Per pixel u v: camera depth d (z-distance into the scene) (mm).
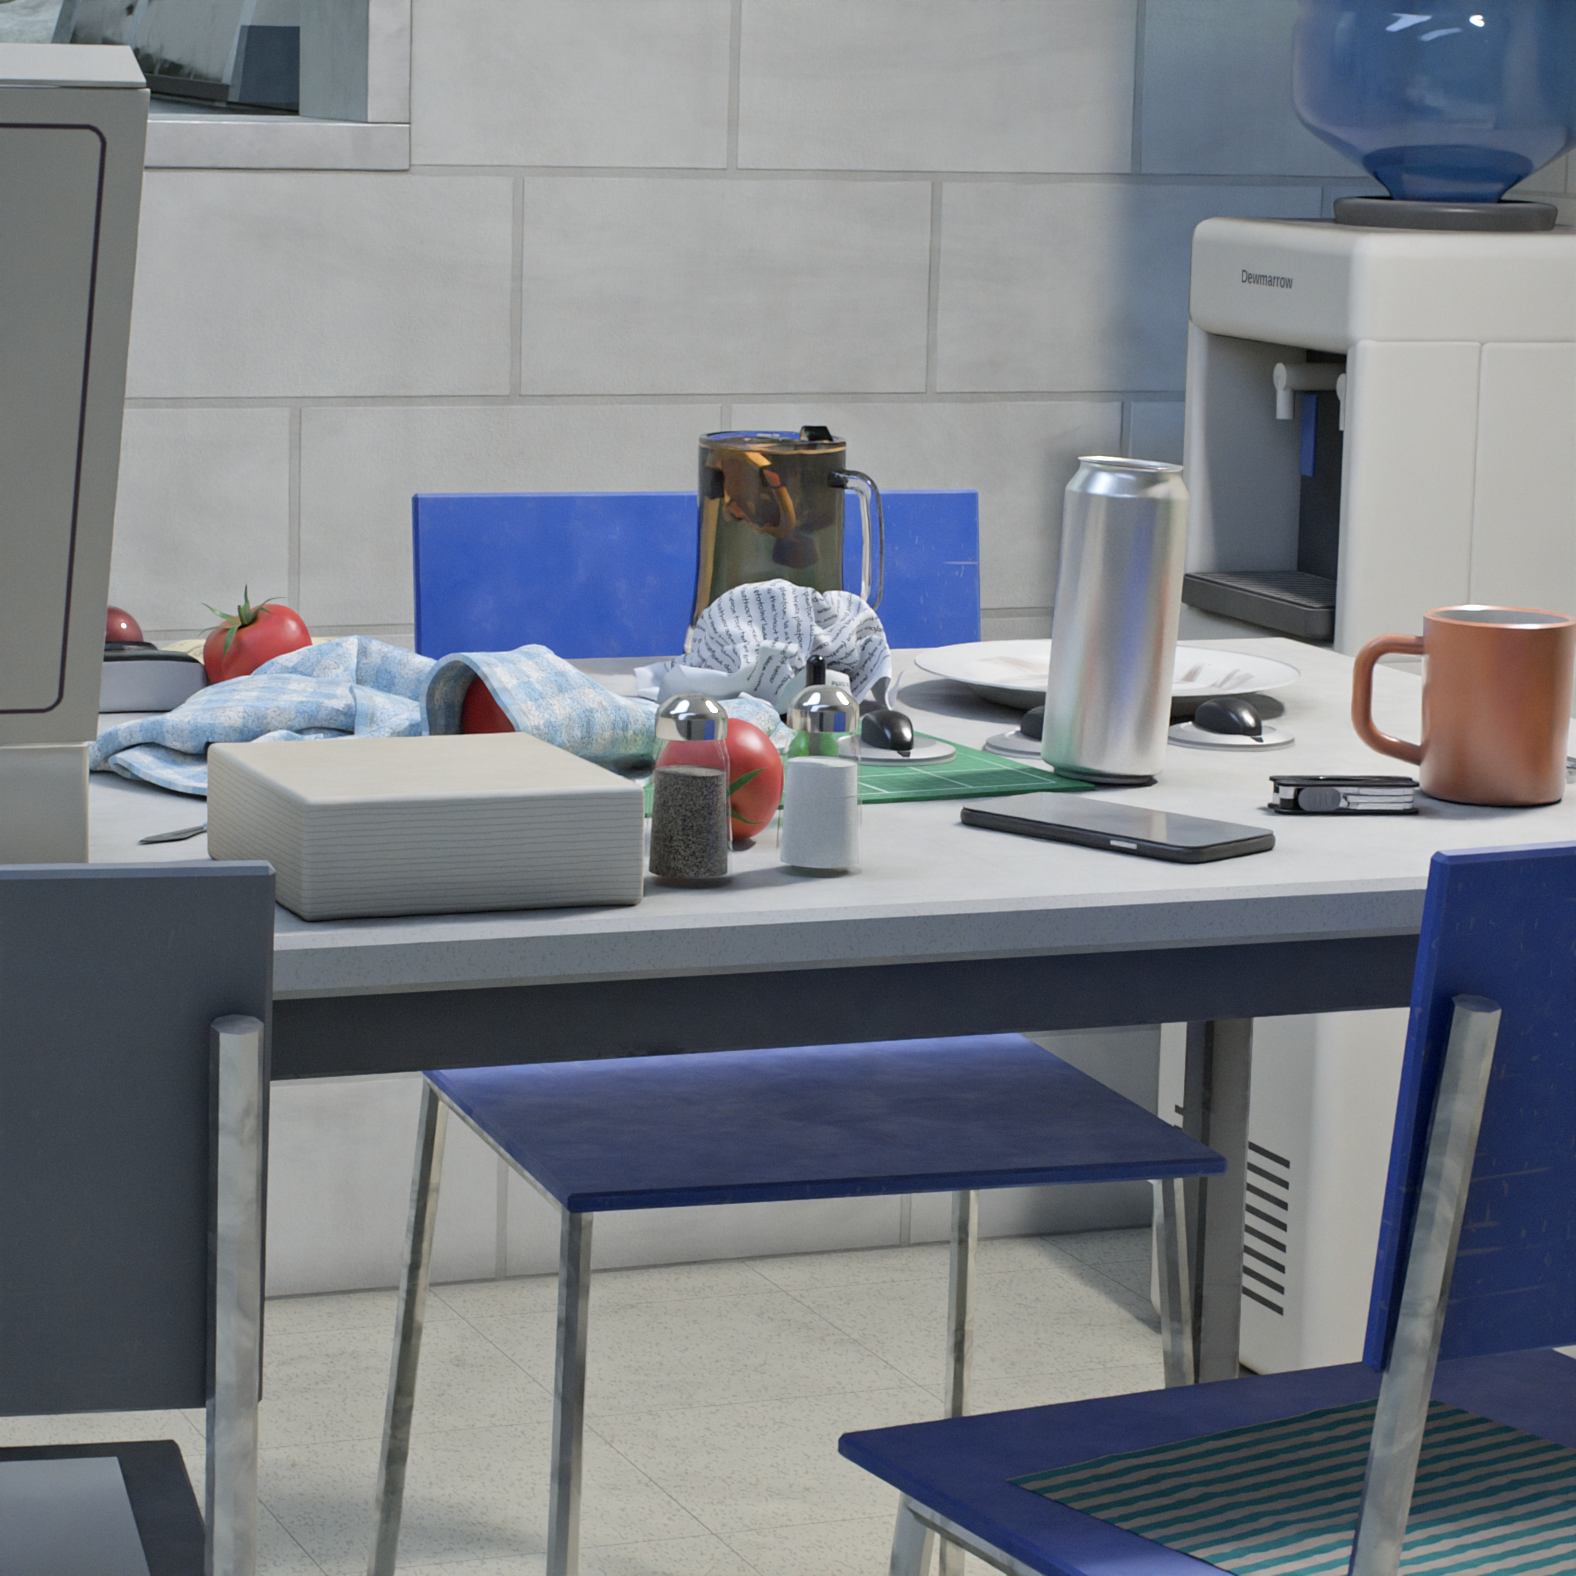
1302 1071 3771
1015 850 2220
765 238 4087
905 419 4166
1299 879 2162
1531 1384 2343
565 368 4035
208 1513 1766
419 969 1990
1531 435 3716
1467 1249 1849
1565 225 3912
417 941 1988
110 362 1956
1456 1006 1792
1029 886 2127
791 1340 3988
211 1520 1765
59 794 2056
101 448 1976
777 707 2602
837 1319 4056
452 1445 3670
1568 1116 1854
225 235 3901
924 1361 3935
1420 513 3688
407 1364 3107
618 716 2333
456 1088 2933
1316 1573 2044
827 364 4129
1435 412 3679
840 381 4136
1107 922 2114
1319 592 3805
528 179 3995
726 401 4098
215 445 3927
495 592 3052
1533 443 3717
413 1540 3439
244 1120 1706
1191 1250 3011
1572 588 3753
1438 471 3688
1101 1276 4219
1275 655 2944
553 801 2033
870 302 4135
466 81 3960
